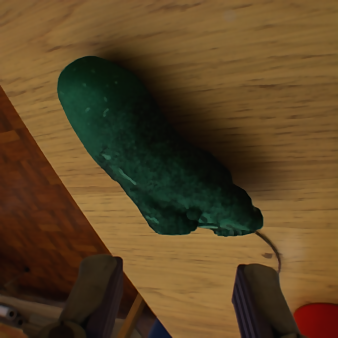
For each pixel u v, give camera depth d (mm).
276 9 155
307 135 190
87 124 182
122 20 185
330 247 235
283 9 154
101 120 180
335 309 268
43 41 211
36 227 1966
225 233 198
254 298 103
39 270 2337
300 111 183
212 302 331
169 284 337
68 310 94
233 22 166
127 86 182
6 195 1870
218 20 168
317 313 270
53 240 1988
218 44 176
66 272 2195
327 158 194
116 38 193
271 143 201
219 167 212
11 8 203
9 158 1645
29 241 2113
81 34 199
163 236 291
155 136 183
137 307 1900
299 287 273
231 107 196
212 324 360
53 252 2084
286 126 191
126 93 181
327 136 186
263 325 92
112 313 103
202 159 189
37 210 1845
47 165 1570
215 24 170
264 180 220
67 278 2248
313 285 266
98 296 99
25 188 1755
